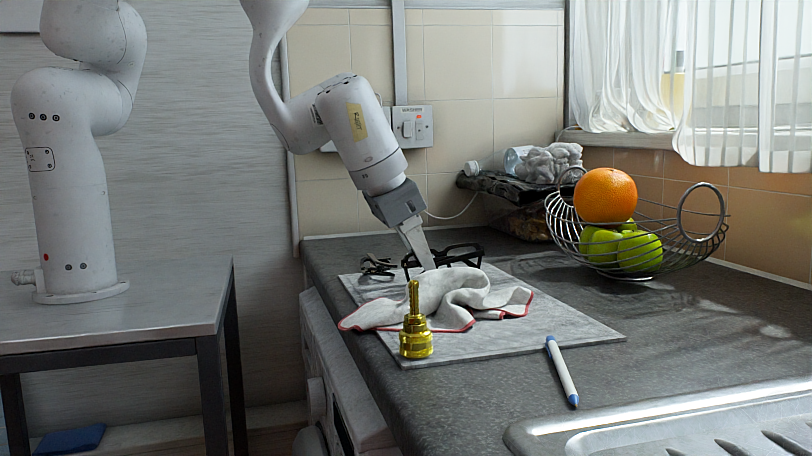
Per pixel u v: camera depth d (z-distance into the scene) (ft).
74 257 2.857
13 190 3.869
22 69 3.783
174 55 3.981
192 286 3.074
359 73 4.261
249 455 4.174
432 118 4.436
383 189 2.726
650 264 2.785
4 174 3.844
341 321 2.553
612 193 3.049
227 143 4.141
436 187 4.520
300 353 4.482
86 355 2.426
